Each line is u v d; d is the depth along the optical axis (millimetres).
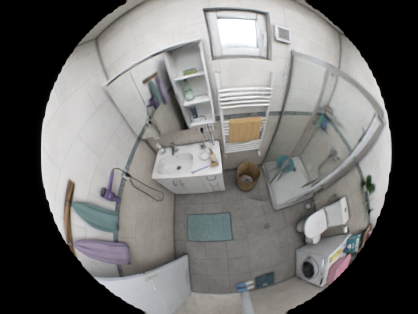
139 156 1091
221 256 1125
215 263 1051
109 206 522
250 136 1205
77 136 298
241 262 1016
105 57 309
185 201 1751
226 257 1106
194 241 1313
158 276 424
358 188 390
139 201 933
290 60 564
